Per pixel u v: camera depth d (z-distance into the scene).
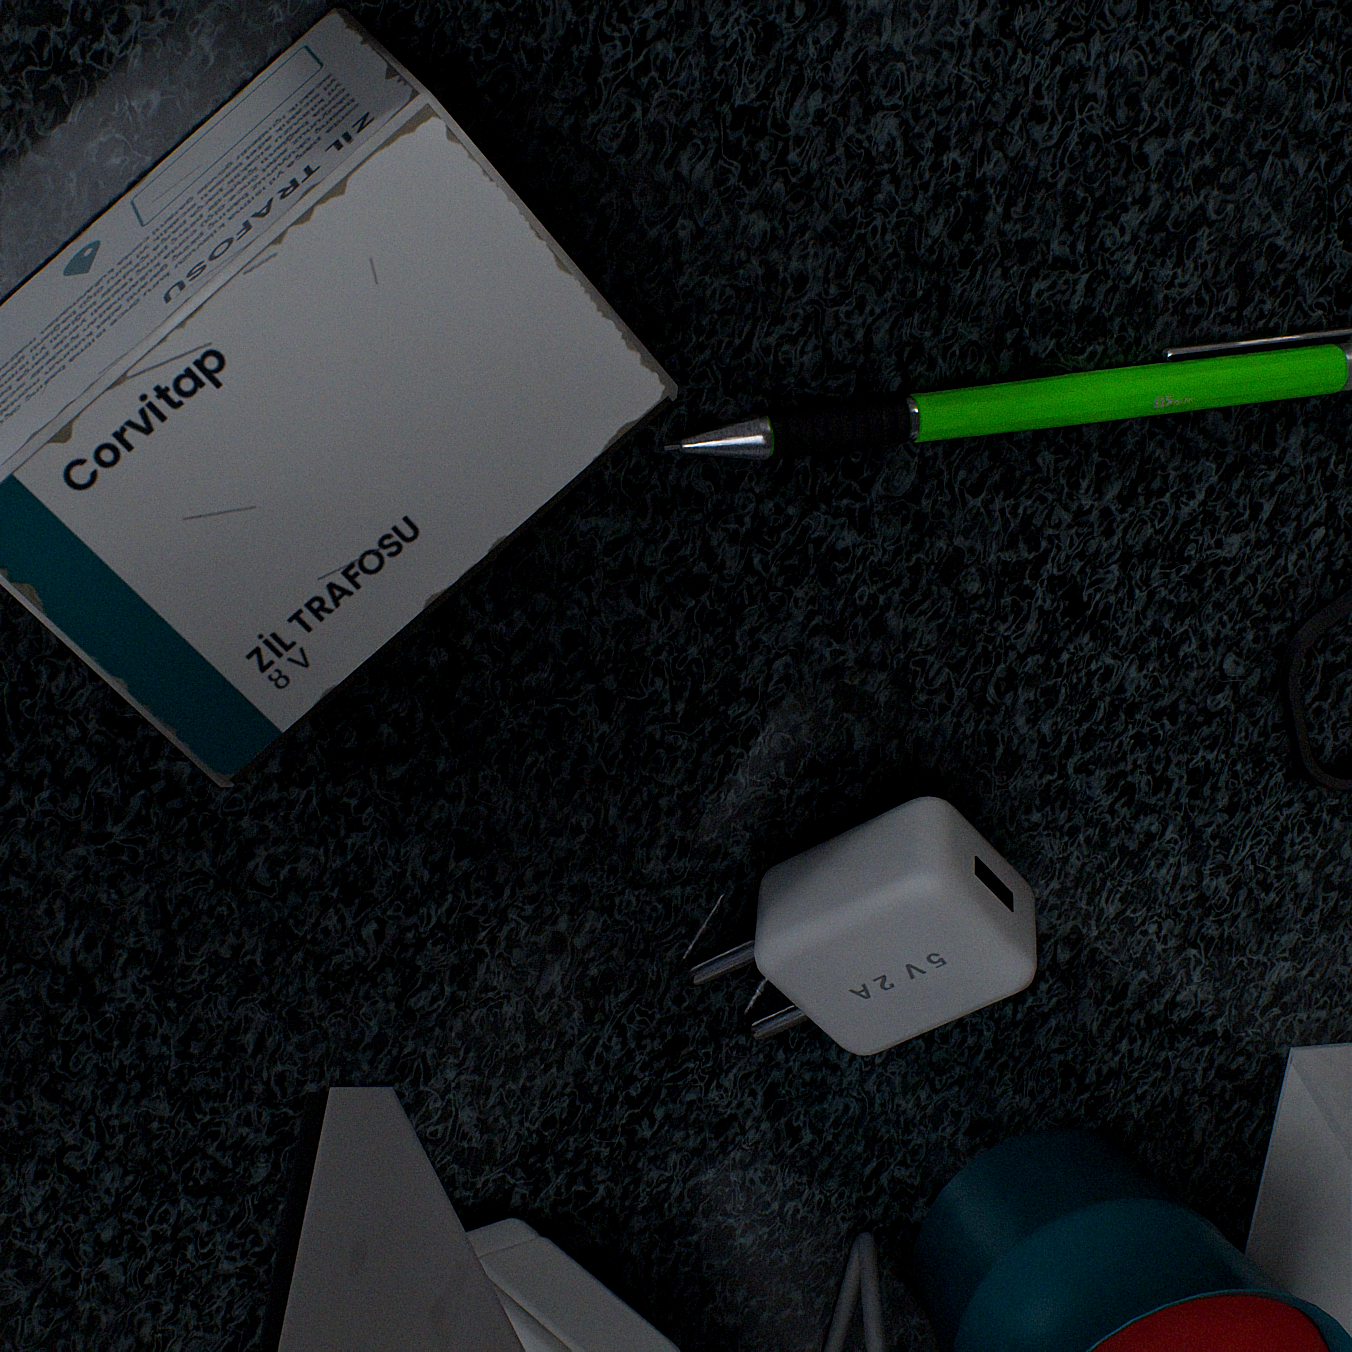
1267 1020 0.544
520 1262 0.490
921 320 0.455
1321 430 0.489
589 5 0.416
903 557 0.473
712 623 0.468
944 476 0.469
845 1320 0.540
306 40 0.400
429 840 0.469
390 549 0.372
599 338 0.368
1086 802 0.508
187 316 0.349
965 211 0.449
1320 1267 0.576
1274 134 0.461
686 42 0.423
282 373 0.356
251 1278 0.496
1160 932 0.526
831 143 0.437
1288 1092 0.552
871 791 0.492
